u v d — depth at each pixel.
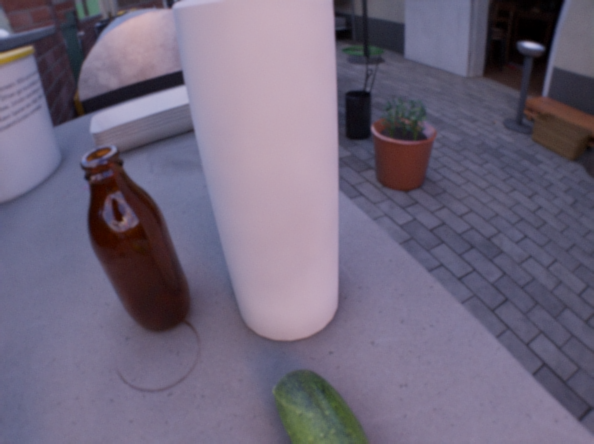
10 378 0.240
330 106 0.181
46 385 0.237
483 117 2.706
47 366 0.252
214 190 0.204
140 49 0.867
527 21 7.251
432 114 2.759
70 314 0.299
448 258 1.497
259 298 0.243
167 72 0.938
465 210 1.750
